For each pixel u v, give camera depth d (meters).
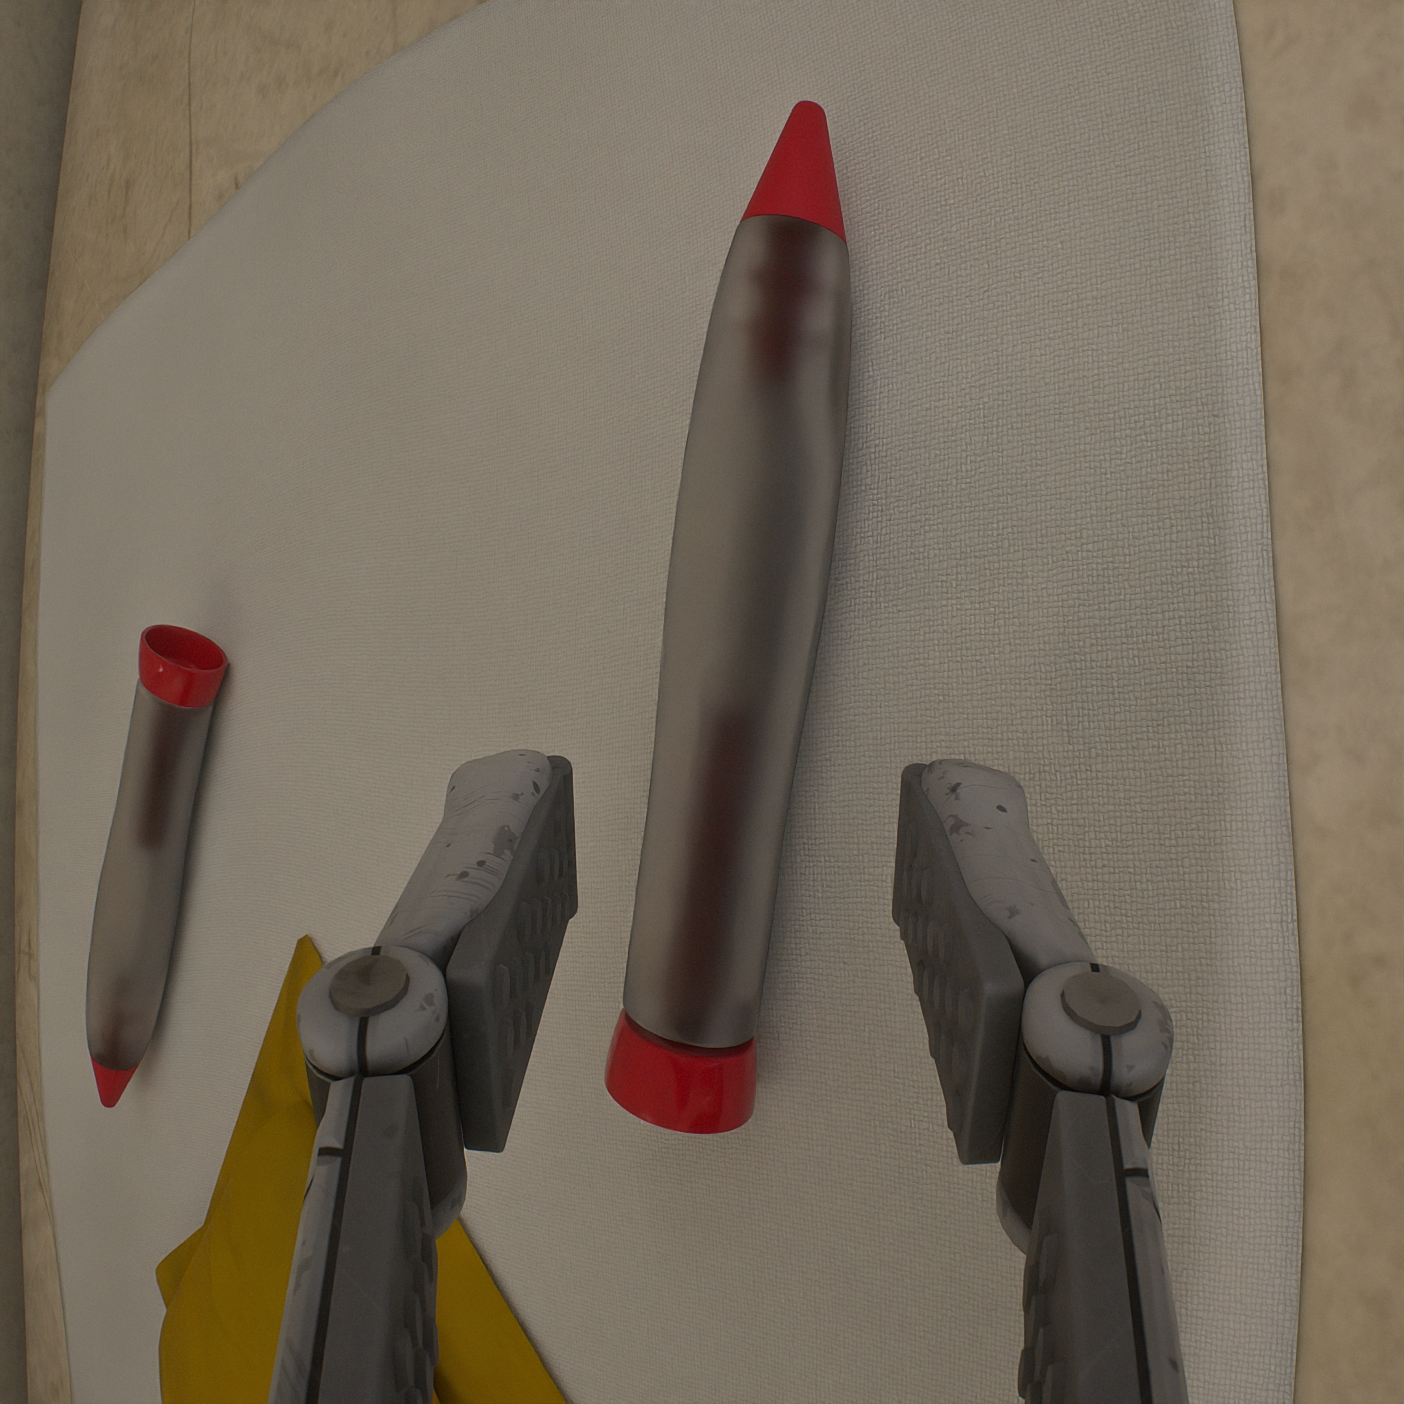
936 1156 0.143
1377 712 0.112
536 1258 0.187
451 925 0.080
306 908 0.233
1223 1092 0.120
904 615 0.149
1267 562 0.120
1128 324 0.131
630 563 0.179
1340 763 0.115
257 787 0.248
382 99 0.229
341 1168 0.058
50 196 0.377
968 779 0.101
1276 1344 0.114
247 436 0.258
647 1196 0.173
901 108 0.152
